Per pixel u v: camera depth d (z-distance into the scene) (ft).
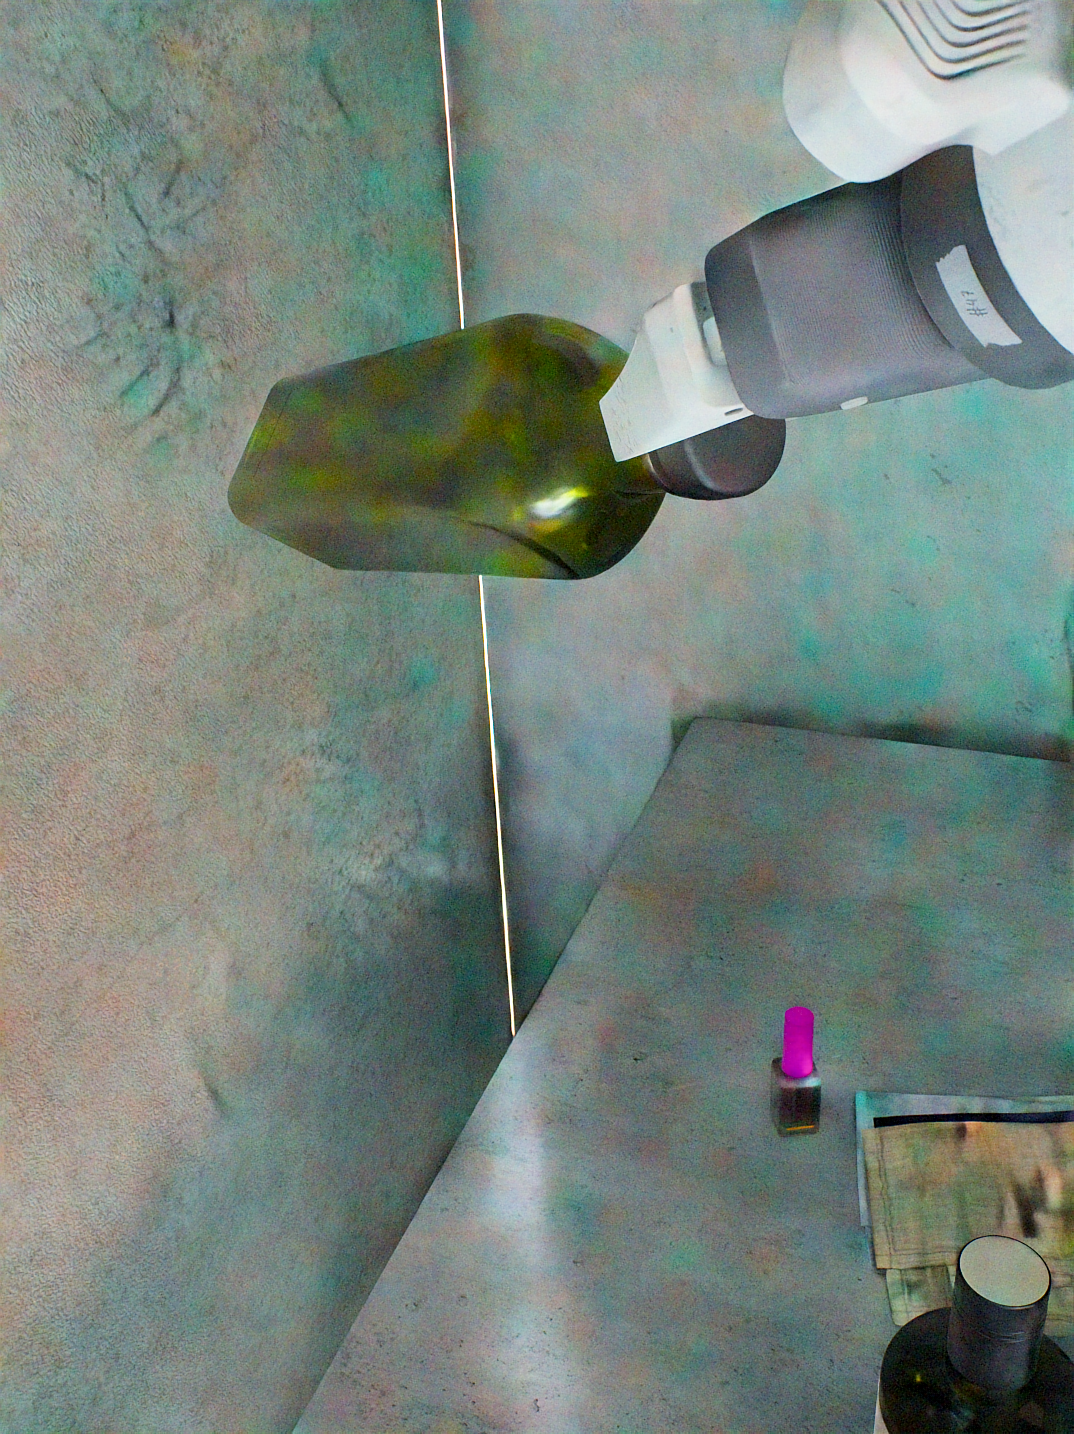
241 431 3.030
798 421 4.044
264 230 3.039
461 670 4.514
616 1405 2.247
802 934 3.340
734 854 3.663
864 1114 2.766
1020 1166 2.579
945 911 3.395
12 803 2.410
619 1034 3.050
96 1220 2.788
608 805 4.862
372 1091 4.134
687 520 4.289
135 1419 3.008
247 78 2.910
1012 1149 2.604
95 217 2.471
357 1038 3.984
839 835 3.720
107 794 2.681
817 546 4.199
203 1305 3.254
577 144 3.879
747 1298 2.419
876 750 4.121
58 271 2.388
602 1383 2.284
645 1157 2.724
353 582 3.657
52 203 2.355
